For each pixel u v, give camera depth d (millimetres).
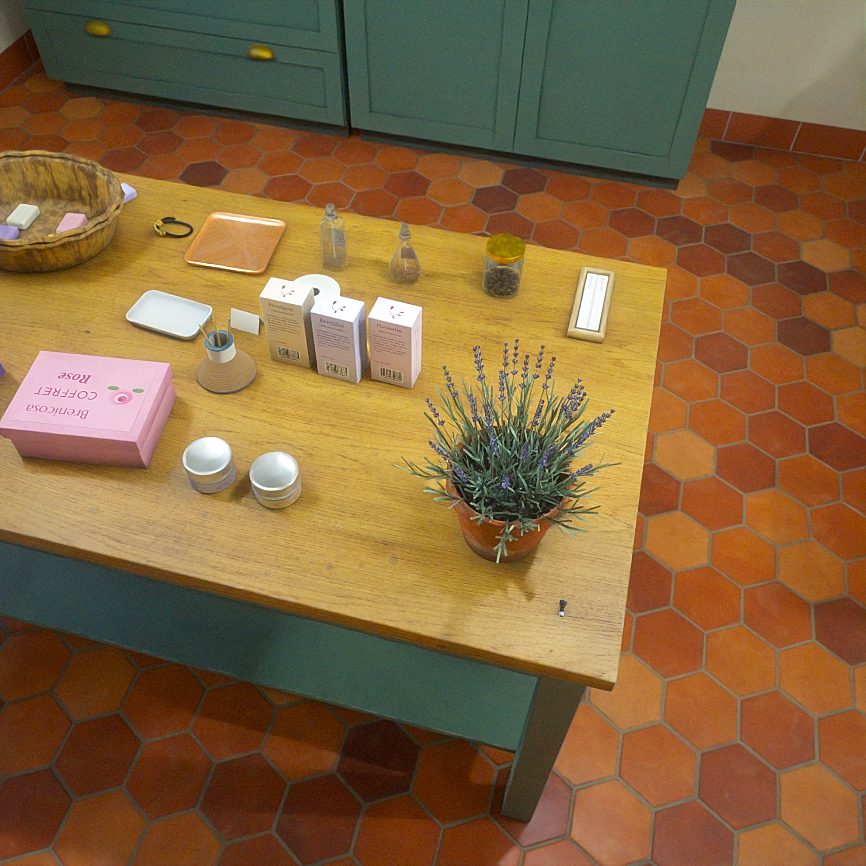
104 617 1685
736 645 1880
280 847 1605
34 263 1427
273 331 1292
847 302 2608
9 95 3304
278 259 1501
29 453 1207
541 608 1074
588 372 1337
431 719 1564
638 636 1890
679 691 1811
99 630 1667
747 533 2068
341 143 3125
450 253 1519
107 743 1724
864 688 1821
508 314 1419
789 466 2201
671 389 2367
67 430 1155
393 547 1128
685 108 2659
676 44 2525
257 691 1798
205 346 1259
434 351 1362
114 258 1497
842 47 2814
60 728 1742
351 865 1587
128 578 1741
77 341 1365
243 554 1118
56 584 1730
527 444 885
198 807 1650
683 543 2047
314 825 1631
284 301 1234
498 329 1396
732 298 2612
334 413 1275
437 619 1062
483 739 1542
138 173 2987
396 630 1060
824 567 2010
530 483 989
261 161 3044
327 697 1588
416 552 1124
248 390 1303
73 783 1673
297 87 2968
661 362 2435
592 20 2535
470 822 1638
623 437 1254
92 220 1401
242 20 2828
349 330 1225
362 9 2684
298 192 2928
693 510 2108
